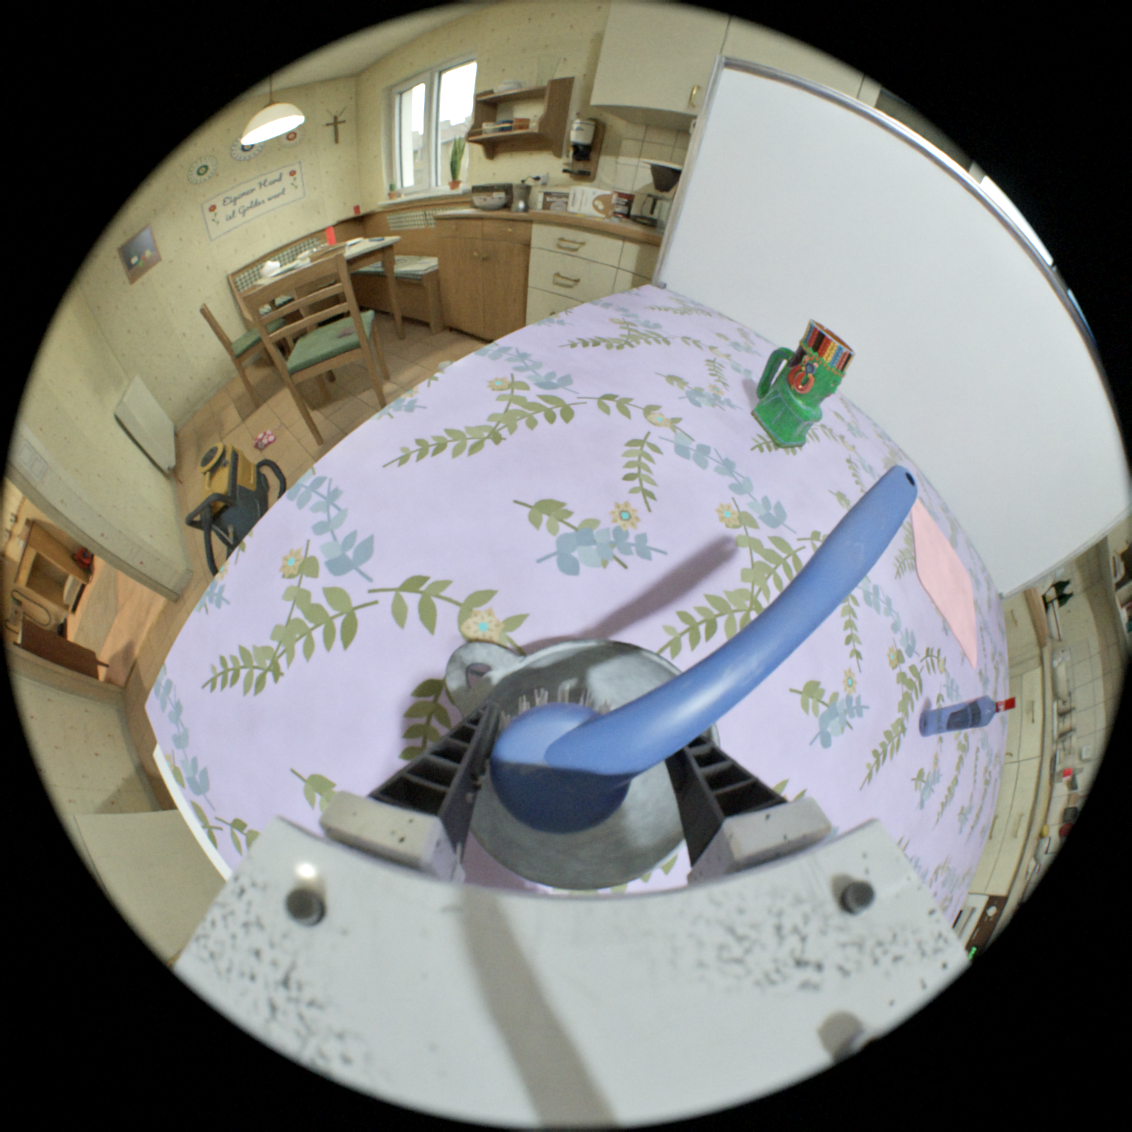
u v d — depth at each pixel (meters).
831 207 0.224
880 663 0.256
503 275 1.192
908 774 0.193
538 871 0.121
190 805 0.099
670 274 0.602
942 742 0.209
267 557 0.229
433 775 0.070
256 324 0.584
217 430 1.239
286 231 0.953
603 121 0.491
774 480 0.346
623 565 0.270
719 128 0.187
